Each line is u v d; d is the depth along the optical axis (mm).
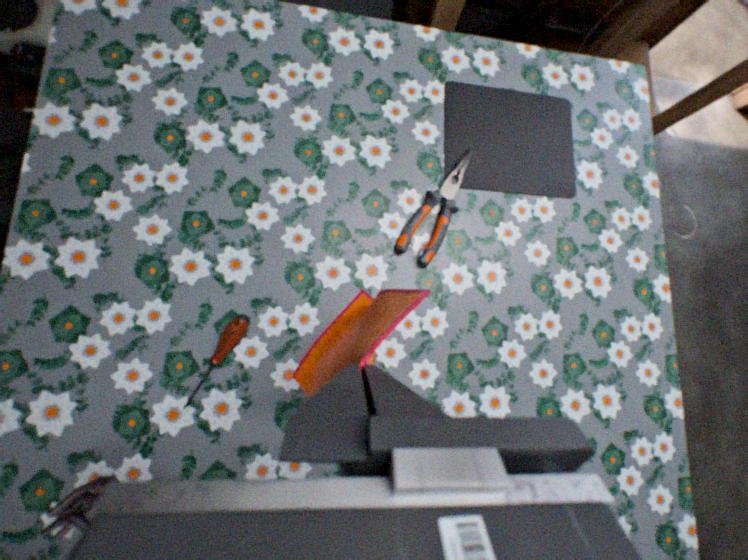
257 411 366
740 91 1609
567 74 511
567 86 508
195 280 375
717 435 1342
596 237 476
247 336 376
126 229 371
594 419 434
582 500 52
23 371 335
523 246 454
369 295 403
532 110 488
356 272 409
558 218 470
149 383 352
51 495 324
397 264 419
